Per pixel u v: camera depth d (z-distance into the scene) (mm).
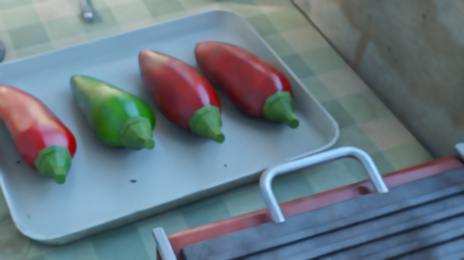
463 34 506
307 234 409
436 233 412
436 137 574
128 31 651
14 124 538
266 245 403
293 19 702
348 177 555
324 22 692
